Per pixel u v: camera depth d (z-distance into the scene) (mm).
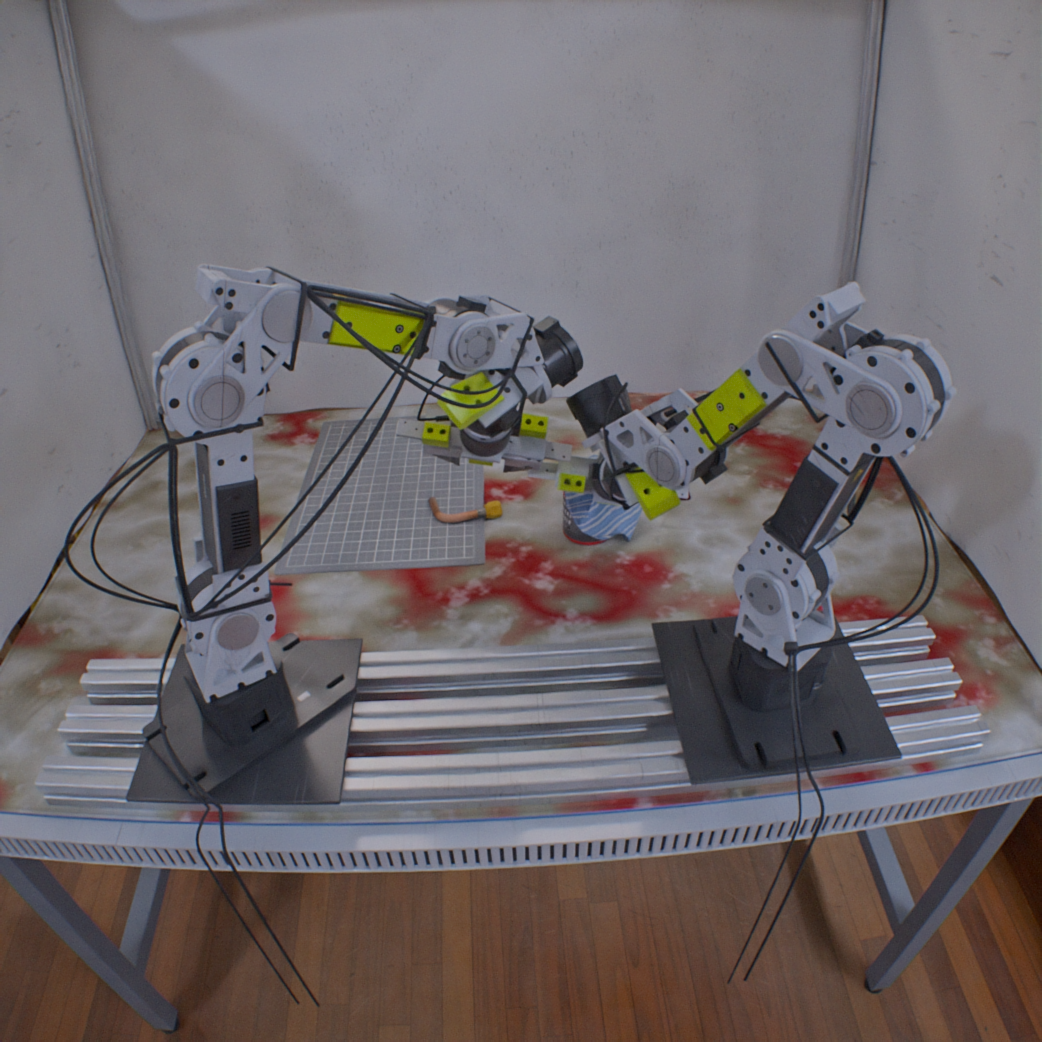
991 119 854
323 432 1398
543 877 1468
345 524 1160
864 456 606
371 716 816
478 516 1153
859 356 548
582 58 1130
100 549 1130
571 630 965
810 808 740
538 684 873
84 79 1076
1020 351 882
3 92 899
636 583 1034
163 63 1079
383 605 1013
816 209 1290
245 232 1264
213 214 1243
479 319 692
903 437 547
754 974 1273
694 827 732
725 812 744
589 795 753
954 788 741
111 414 1296
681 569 1055
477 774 745
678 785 753
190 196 1219
